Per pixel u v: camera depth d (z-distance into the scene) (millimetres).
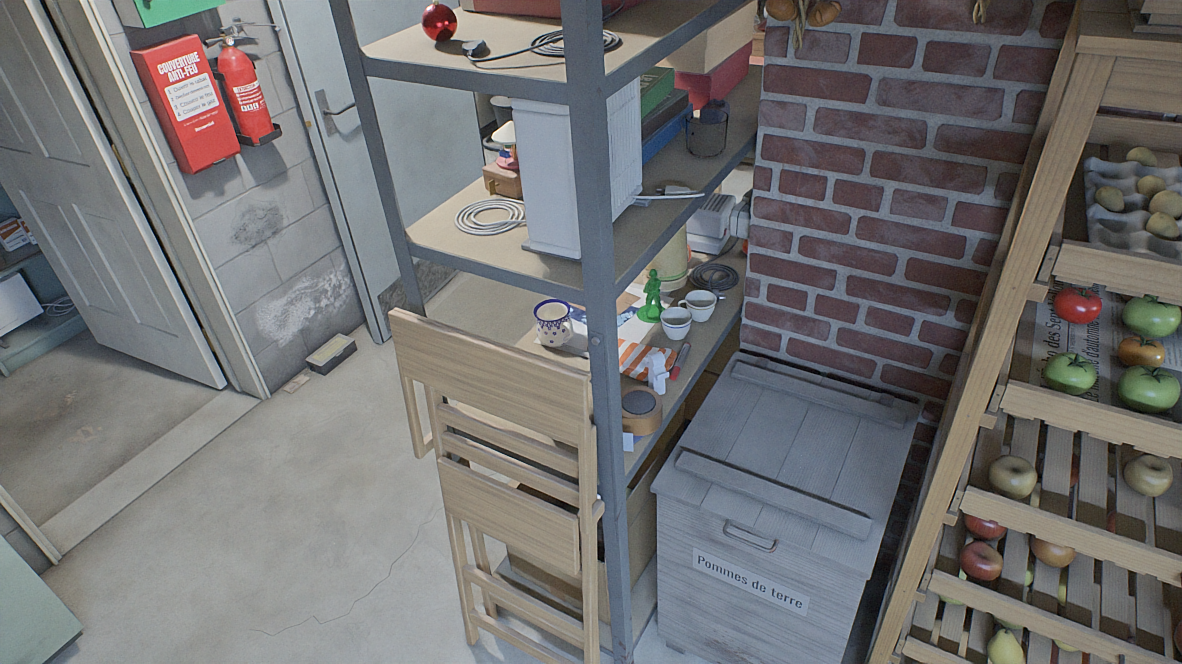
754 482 1475
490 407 1339
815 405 1658
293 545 2269
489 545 2217
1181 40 692
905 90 1321
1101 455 1222
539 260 1236
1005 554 1338
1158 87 723
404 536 2267
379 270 2942
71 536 2358
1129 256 825
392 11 2690
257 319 2710
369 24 2597
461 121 3238
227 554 2258
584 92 938
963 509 1154
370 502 2386
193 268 2495
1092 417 955
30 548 2196
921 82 1300
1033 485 1135
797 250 1632
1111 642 1148
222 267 2523
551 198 1154
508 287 3354
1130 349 1043
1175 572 1018
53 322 3233
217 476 2528
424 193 3105
